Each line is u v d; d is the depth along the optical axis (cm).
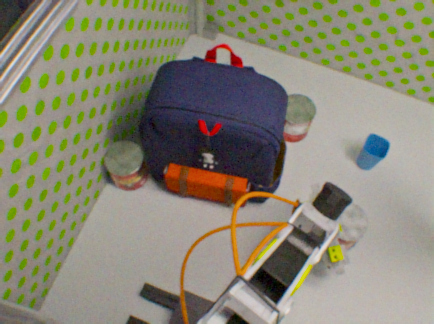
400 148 115.5
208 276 100.1
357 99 122.3
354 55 118.3
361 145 115.7
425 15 96.8
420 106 121.7
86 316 95.5
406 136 117.2
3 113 61.1
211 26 129.0
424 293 98.2
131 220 105.8
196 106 79.6
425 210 107.6
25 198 75.0
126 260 101.5
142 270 100.5
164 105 80.4
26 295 87.1
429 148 115.6
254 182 96.8
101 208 107.1
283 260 63.6
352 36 112.5
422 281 99.5
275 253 64.2
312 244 70.3
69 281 98.9
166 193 109.1
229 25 127.7
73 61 74.7
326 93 123.0
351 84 124.6
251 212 107.1
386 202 108.5
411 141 116.5
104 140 99.8
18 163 69.3
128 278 99.6
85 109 85.6
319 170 112.3
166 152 92.7
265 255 62.0
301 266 64.6
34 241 83.4
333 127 118.1
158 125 82.4
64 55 71.3
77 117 83.6
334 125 118.4
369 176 111.7
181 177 96.8
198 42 130.7
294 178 111.3
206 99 80.1
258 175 93.0
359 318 95.8
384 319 95.7
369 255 102.4
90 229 104.7
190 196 107.0
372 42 111.4
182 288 73.3
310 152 114.6
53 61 68.8
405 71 115.4
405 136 117.2
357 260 101.9
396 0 96.8
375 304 97.2
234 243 57.0
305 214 74.0
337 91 123.4
